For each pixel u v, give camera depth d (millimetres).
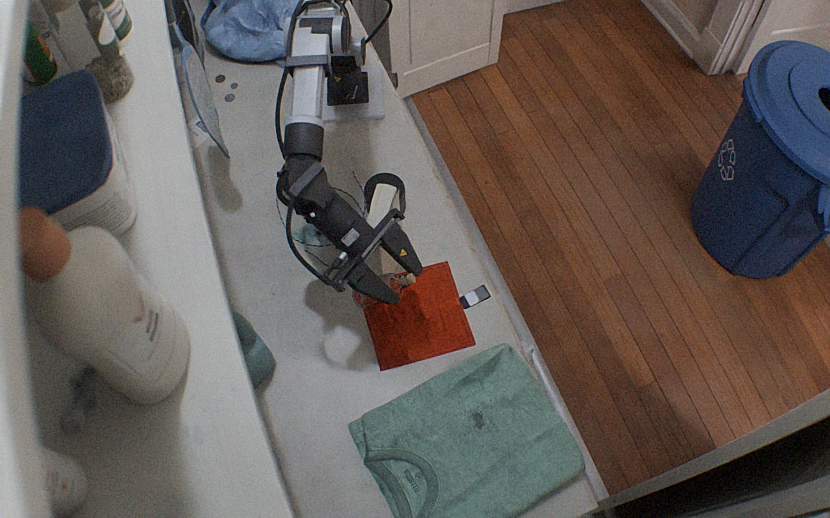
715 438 1877
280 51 1364
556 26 2745
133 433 546
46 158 570
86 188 550
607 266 2170
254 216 1205
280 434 1009
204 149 1283
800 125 1554
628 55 2670
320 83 906
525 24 2746
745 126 1758
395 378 1058
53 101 608
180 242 643
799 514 788
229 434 550
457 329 1100
